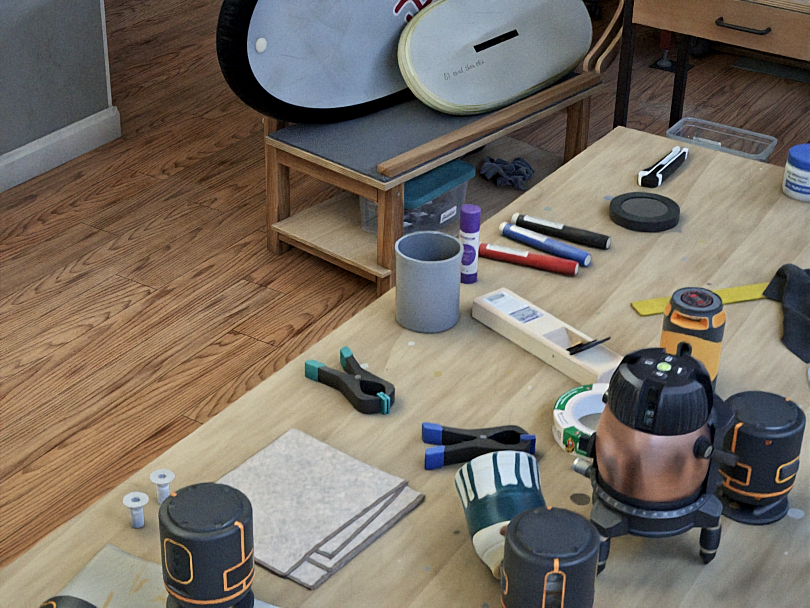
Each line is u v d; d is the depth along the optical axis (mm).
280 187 3661
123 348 3345
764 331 1774
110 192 4039
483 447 1522
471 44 3685
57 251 3738
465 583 1367
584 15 3984
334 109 3526
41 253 3727
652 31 5271
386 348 1721
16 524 2793
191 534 1249
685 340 1603
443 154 3478
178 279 3627
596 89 3889
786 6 3190
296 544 1398
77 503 2853
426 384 1657
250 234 3843
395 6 3598
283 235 3705
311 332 3424
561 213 2038
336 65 3498
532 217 1985
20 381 3218
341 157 3446
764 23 3230
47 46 4033
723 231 2001
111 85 4712
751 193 2107
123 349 3341
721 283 1875
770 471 1418
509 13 3804
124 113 4517
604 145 2242
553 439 1570
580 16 3970
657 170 2128
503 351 1721
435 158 3459
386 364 1691
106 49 4230
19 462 2963
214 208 3969
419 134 3573
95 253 3733
